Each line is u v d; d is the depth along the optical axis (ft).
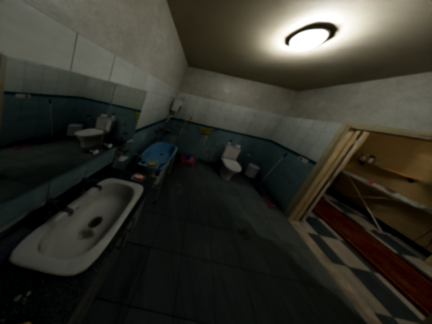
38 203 1.883
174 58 5.055
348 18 2.415
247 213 5.306
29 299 1.219
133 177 3.236
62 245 1.860
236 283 3.044
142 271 2.886
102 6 1.680
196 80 8.177
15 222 1.676
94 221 2.275
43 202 1.956
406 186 6.269
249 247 3.948
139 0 2.232
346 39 2.939
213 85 8.187
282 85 7.575
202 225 4.321
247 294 2.899
